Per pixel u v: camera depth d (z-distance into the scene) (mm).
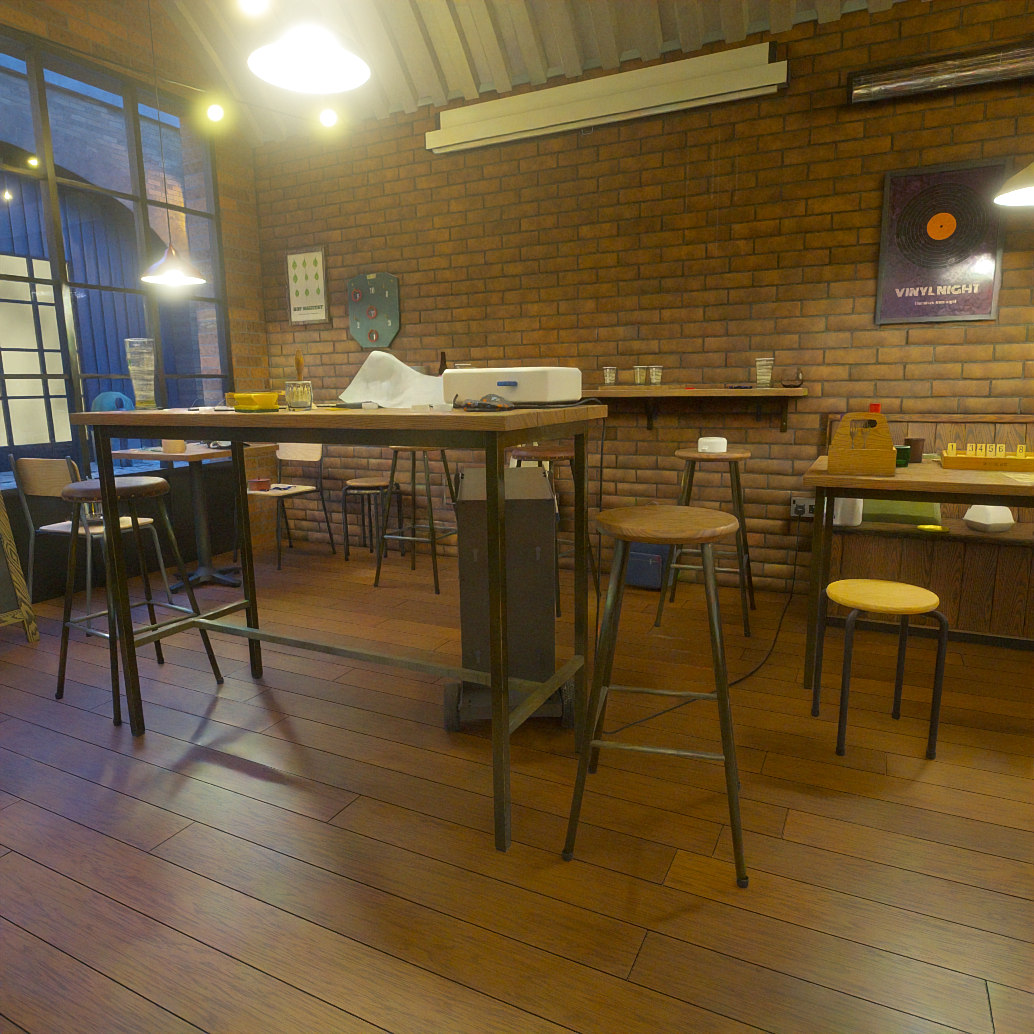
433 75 3859
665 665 2712
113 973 1310
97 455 2056
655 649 2876
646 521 1556
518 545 2225
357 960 1335
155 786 1934
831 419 3310
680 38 3341
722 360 3542
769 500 3557
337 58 1892
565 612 3360
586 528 1957
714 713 2312
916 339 3155
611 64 3523
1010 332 2997
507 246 3949
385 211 4264
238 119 4485
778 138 3261
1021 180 2149
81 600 3672
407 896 1503
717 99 3286
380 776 1971
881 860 1588
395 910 1463
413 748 2121
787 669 2653
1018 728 2172
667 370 3672
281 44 1834
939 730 2171
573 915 1441
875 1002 1223
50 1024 1203
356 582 3932
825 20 3094
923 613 1971
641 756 2054
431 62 3807
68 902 1495
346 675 2667
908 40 2979
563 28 3465
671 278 3585
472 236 4033
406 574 4084
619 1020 1199
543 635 2293
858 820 1735
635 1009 1220
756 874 1551
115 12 3754
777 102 3238
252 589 2587
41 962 1336
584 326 3830
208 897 1507
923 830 1690
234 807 1832
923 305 3113
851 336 3273
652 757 2048
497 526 1497
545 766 2009
